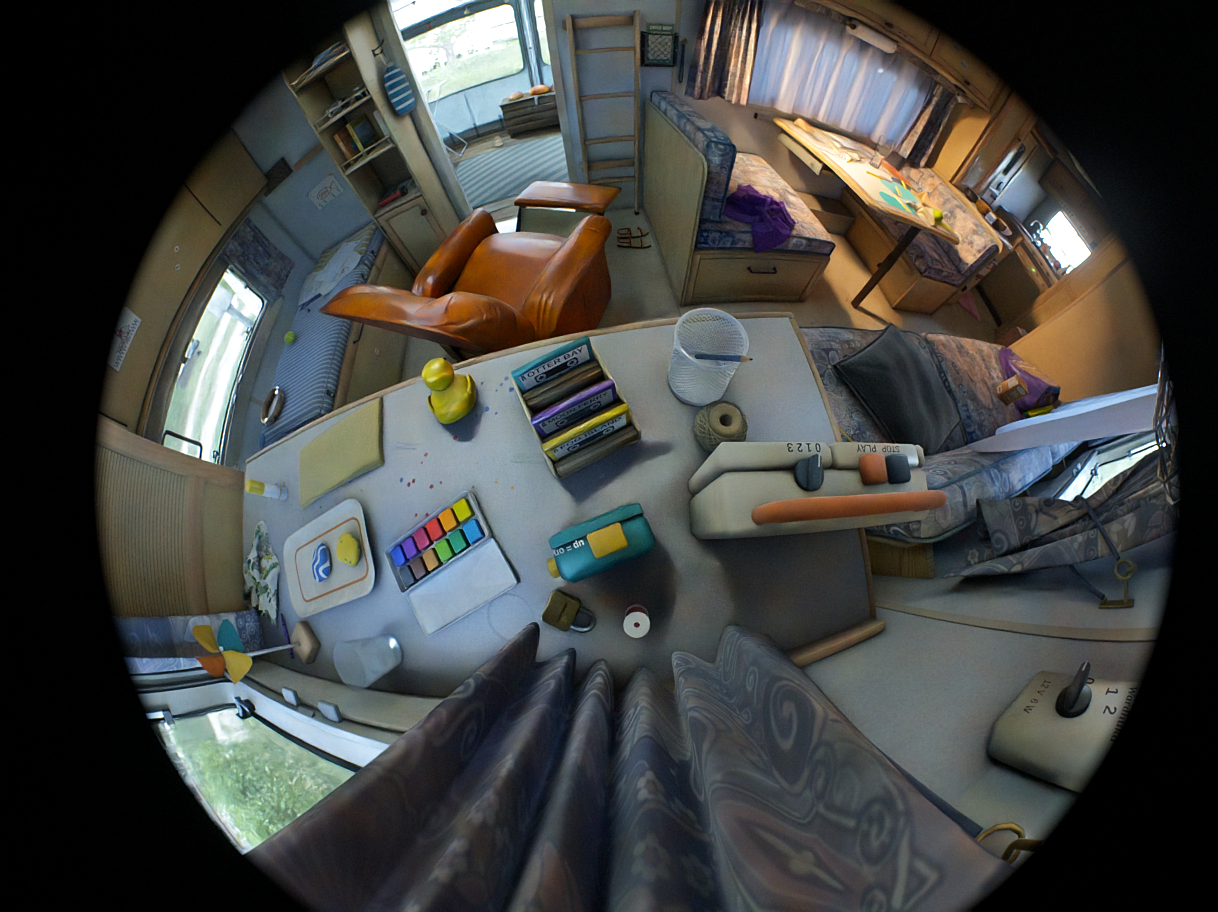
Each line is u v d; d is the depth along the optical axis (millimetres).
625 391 405
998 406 779
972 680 138
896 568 496
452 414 360
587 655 343
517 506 376
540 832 74
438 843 52
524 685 238
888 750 128
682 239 1052
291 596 325
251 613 271
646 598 356
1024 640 126
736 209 951
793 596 355
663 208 1155
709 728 139
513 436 393
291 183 446
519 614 351
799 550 366
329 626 335
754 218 915
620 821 94
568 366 372
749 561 364
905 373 653
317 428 400
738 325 318
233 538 341
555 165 1665
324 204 718
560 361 355
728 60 525
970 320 1451
